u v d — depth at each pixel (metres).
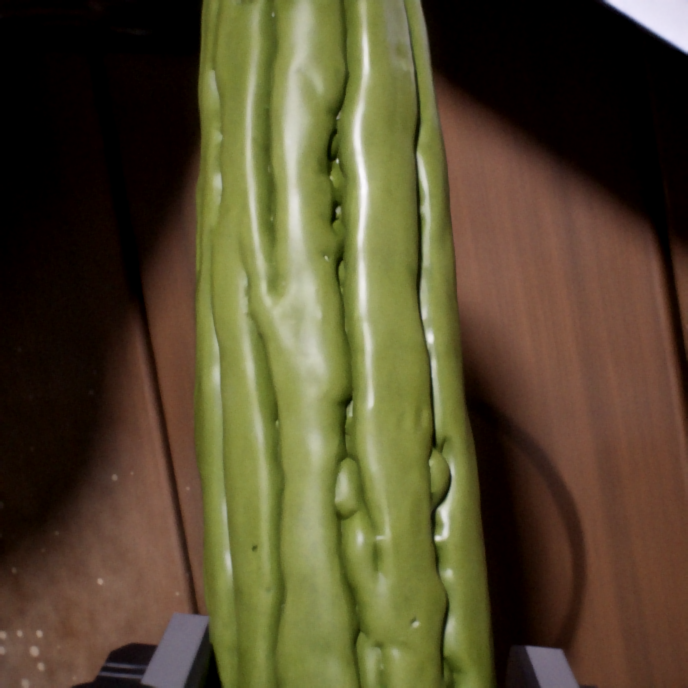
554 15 0.324
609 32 0.319
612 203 0.324
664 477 0.327
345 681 0.184
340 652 0.185
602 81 0.321
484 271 0.339
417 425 0.189
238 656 0.191
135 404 0.386
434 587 0.188
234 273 0.193
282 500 0.189
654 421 0.326
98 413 0.391
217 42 0.201
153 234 0.376
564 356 0.333
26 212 0.393
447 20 0.335
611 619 0.336
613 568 0.334
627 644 0.335
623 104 0.320
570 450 0.335
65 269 0.390
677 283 0.321
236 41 0.198
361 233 0.192
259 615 0.188
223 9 0.201
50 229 0.390
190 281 0.373
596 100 0.322
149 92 0.371
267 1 0.199
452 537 0.192
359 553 0.185
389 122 0.196
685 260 0.319
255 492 0.189
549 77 0.326
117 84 0.375
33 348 0.398
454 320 0.199
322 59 0.194
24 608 0.411
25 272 0.396
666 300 0.322
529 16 0.327
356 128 0.194
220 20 0.201
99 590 0.398
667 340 0.323
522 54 0.328
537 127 0.329
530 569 0.343
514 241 0.335
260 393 0.191
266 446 0.190
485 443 0.344
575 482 0.336
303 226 0.190
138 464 0.388
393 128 0.196
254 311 0.191
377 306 0.190
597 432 0.332
